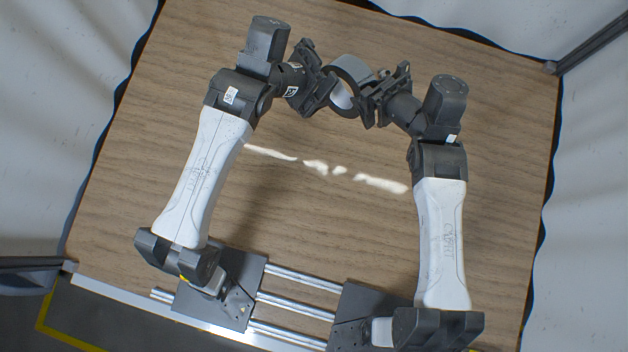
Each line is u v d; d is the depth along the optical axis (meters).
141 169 0.948
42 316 1.722
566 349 0.729
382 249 0.924
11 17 0.583
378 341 0.682
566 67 0.982
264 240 0.922
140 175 0.945
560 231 0.883
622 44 0.802
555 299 0.825
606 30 0.815
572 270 0.778
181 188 0.447
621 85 0.787
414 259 0.922
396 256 0.922
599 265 0.704
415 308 0.441
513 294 0.910
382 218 0.939
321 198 0.945
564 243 0.849
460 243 0.469
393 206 0.945
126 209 0.927
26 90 0.671
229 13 1.039
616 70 0.809
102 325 1.726
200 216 0.445
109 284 0.891
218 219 0.928
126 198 0.932
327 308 0.895
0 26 0.561
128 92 0.987
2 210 0.695
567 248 0.826
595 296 0.700
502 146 0.984
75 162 0.876
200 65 1.006
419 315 0.432
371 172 0.961
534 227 0.944
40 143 0.738
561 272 0.813
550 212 0.915
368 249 0.924
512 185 0.964
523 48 1.012
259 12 1.042
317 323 0.887
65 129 0.820
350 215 0.939
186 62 1.007
